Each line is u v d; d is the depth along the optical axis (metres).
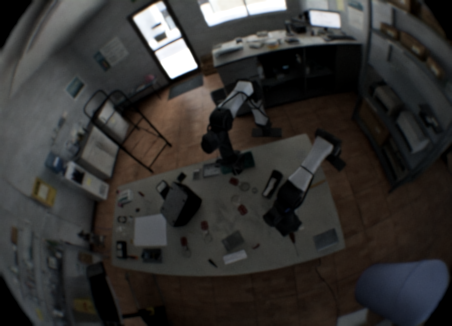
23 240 0.647
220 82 2.974
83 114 2.456
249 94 0.687
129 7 1.723
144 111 3.417
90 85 2.631
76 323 0.565
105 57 2.481
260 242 0.766
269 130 1.022
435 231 0.589
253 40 1.702
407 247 0.791
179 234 0.914
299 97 2.072
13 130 0.743
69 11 0.615
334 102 1.974
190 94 3.080
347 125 1.745
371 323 0.536
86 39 1.883
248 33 2.722
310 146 0.932
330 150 0.487
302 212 0.772
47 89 1.430
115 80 3.080
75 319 0.635
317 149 0.495
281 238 0.744
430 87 0.458
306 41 1.417
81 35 1.727
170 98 3.266
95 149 2.299
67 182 1.779
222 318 1.144
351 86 1.825
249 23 2.520
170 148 2.478
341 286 0.972
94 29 1.786
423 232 0.725
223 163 0.673
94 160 2.240
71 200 1.904
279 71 1.957
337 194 1.435
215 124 0.617
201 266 0.783
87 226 2.087
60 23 0.674
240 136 2.168
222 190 0.975
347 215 1.297
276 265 0.683
